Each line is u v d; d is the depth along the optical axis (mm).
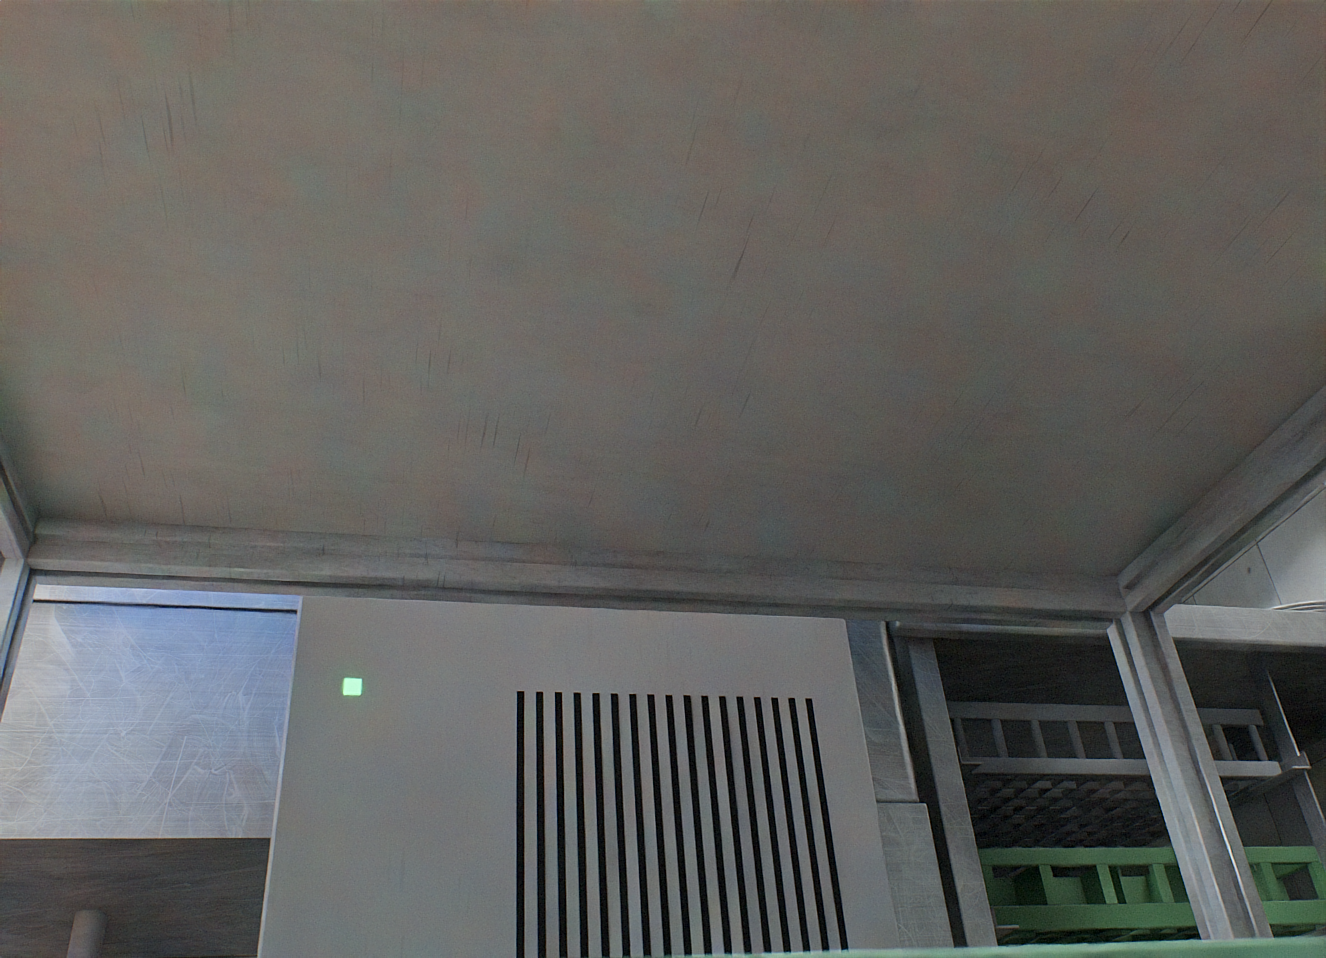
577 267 841
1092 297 912
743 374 959
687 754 612
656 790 596
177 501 1050
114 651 1227
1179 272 895
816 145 764
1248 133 783
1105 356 976
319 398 943
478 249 819
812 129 752
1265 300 931
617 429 1010
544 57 692
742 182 786
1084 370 990
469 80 702
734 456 1058
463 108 718
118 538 1062
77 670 1207
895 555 1236
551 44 685
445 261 826
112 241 787
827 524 1171
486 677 609
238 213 775
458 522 1116
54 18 647
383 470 1034
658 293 870
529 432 1003
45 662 1204
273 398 939
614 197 788
